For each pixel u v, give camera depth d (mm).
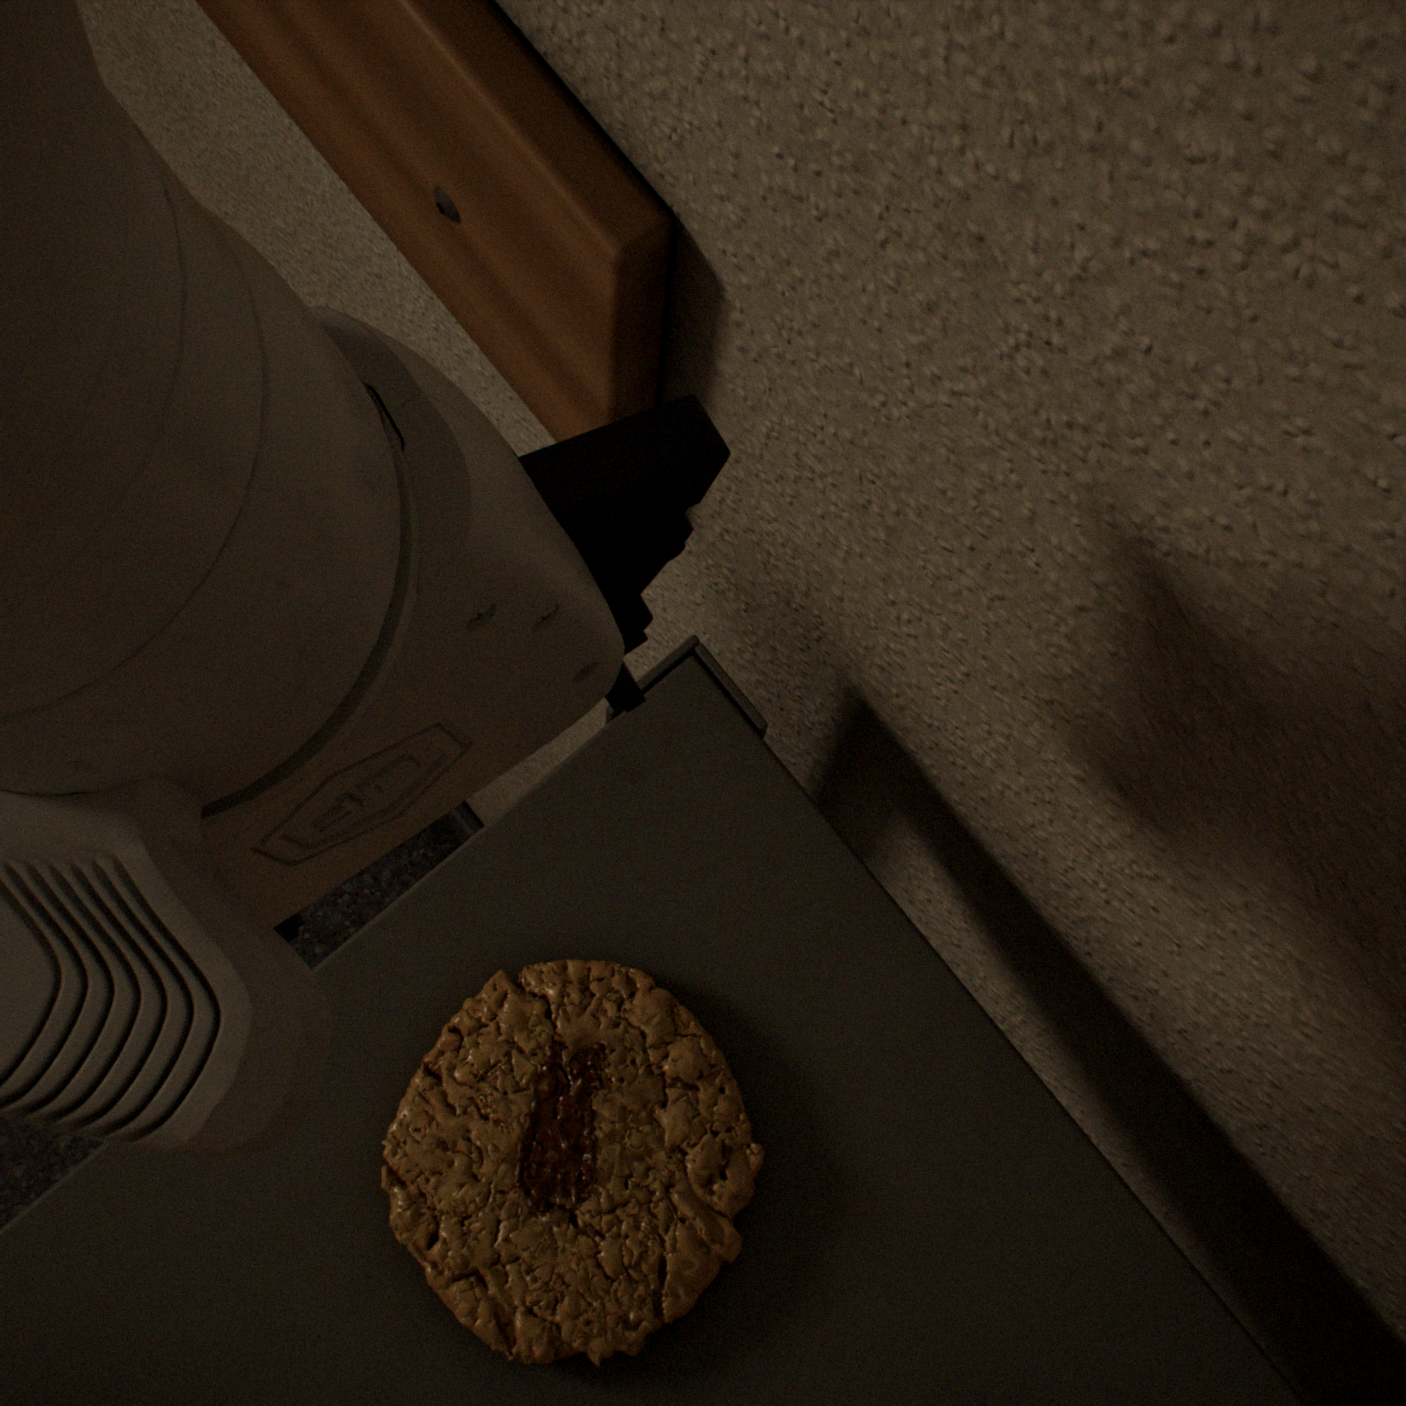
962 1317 540
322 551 267
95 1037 268
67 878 273
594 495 373
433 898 563
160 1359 527
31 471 199
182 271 223
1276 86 300
